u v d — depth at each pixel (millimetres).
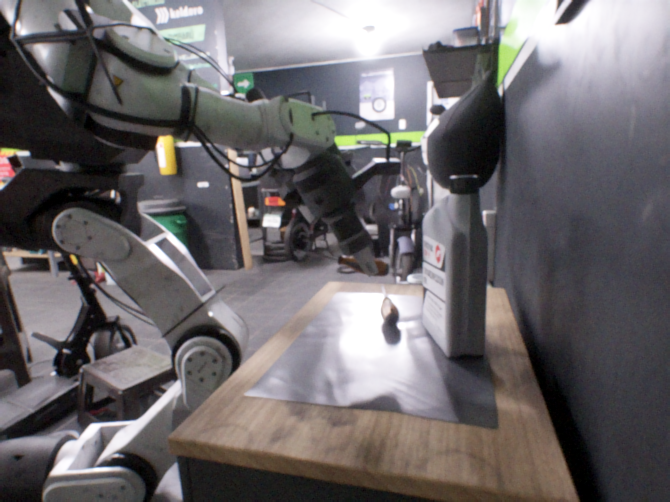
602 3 418
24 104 722
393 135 6230
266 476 454
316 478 430
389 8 4169
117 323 1933
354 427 477
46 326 2713
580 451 463
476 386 550
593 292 429
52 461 943
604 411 392
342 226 697
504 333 712
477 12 2328
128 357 1682
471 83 2274
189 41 3630
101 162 779
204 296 947
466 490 387
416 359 631
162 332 880
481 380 564
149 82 486
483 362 613
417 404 515
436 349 660
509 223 1127
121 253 808
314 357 651
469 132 1277
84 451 977
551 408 604
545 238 666
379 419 490
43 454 936
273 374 603
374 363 624
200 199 3918
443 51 1566
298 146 637
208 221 3943
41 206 821
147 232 955
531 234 792
